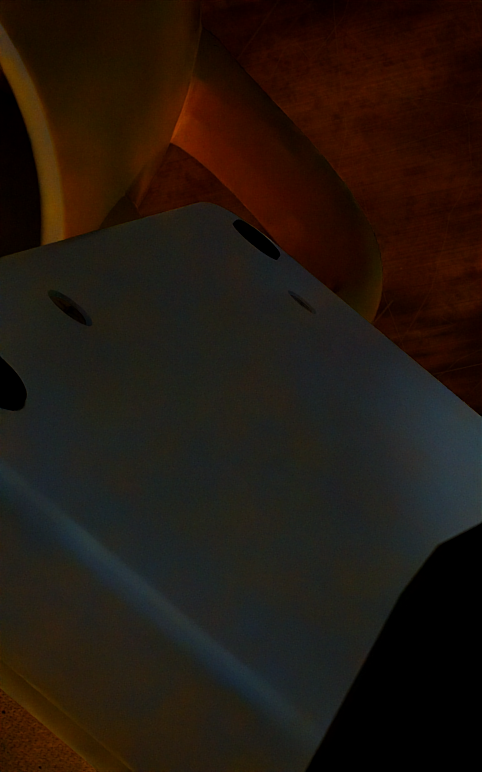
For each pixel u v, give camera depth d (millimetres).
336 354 175
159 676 90
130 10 225
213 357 140
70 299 125
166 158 317
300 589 107
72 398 107
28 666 92
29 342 110
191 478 110
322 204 250
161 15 238
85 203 209
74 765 1505
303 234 254
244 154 265
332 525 123
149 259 153
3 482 90
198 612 92
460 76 293
